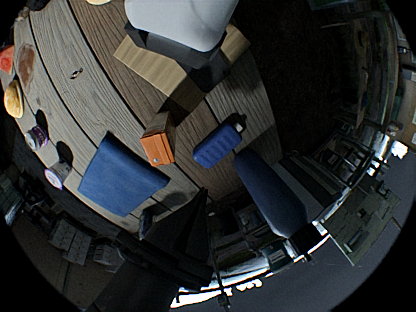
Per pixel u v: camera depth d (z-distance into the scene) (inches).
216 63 8.40
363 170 31.75
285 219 5.78
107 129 9.37
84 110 8.20
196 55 3.21
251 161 11.07
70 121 8.10
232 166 13.71
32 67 4.58
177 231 3.20
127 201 12.67
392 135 21.73
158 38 3.22
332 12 30.34
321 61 42.05
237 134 10.82
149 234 2.73
